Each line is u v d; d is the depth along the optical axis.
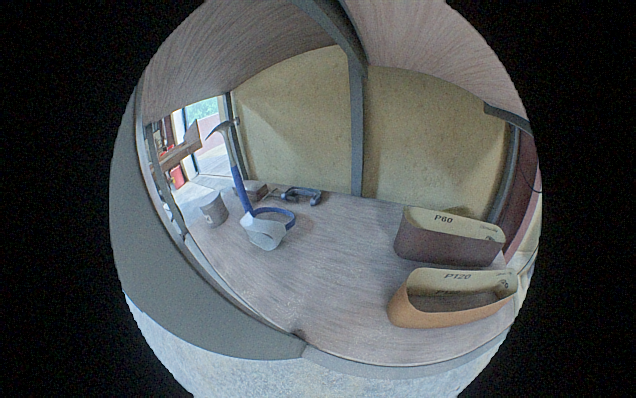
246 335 0.059
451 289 0.169
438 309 0.171
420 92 0.289
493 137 0.179
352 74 0.304
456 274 0.148
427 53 0.091
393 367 0.121
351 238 0.370
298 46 0.274
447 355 0.077
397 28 0.063
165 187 0.300
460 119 0.254
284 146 0.618
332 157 0.557
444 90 0.237
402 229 0.280
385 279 0.264
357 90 0.328
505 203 0.214
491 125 0.164
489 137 0.195
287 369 0.229
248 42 0.167
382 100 0.365
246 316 0.062
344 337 0.182
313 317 0.218
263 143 0.657
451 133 0.301
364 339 0.173
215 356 0.186
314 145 0.559
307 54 0.348
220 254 0.338
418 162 0.419
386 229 0.380
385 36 0.091
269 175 0.762
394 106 0.359
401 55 0.136
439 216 0.270
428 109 0.307
